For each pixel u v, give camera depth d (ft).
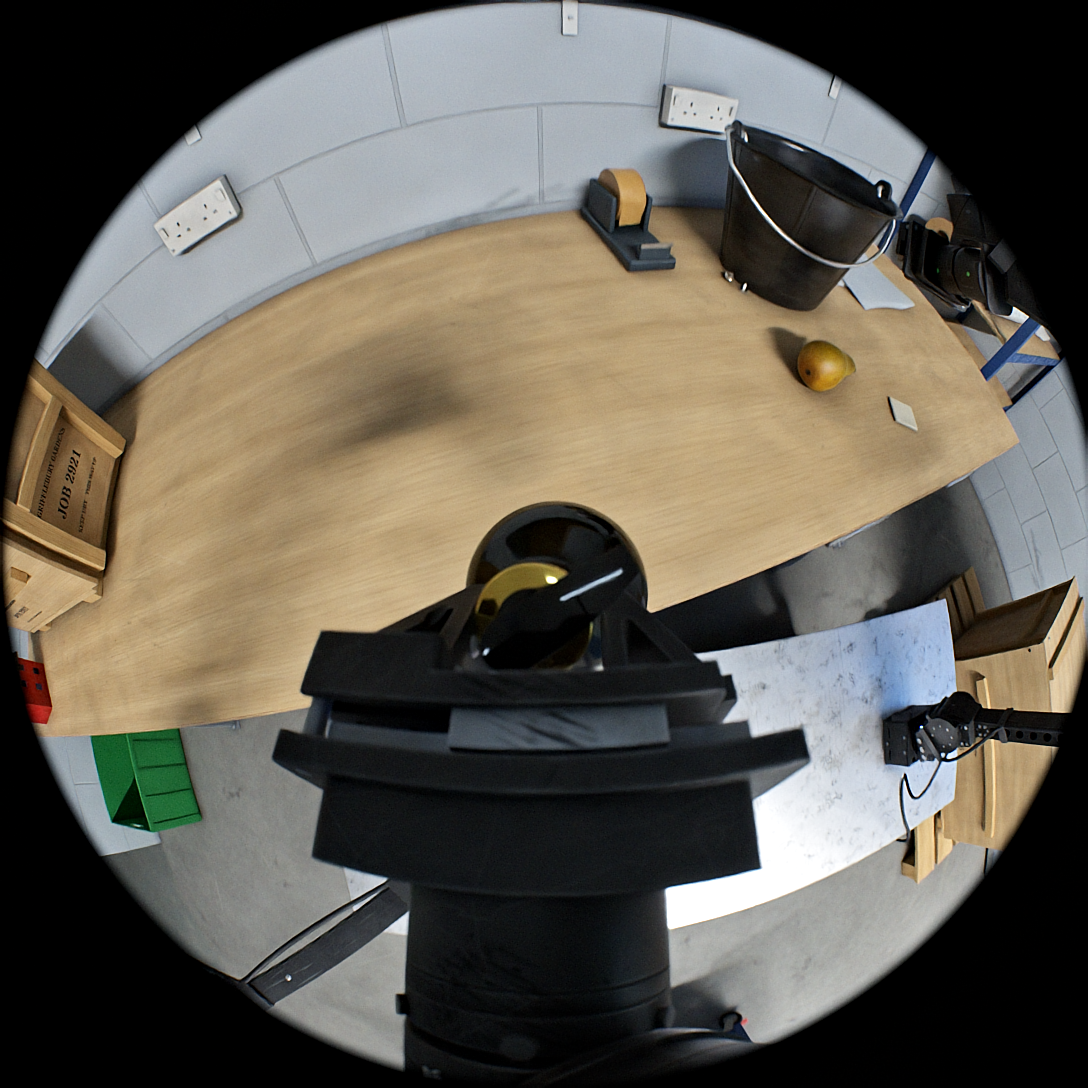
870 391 1.628
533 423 1.525
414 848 0.178
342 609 1.307
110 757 2.705
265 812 3.376
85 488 1.191
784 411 1.558
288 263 1.768
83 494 1.173
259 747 3.645
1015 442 1.608
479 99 1.206
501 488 1.441
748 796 0.190
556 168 1.769
